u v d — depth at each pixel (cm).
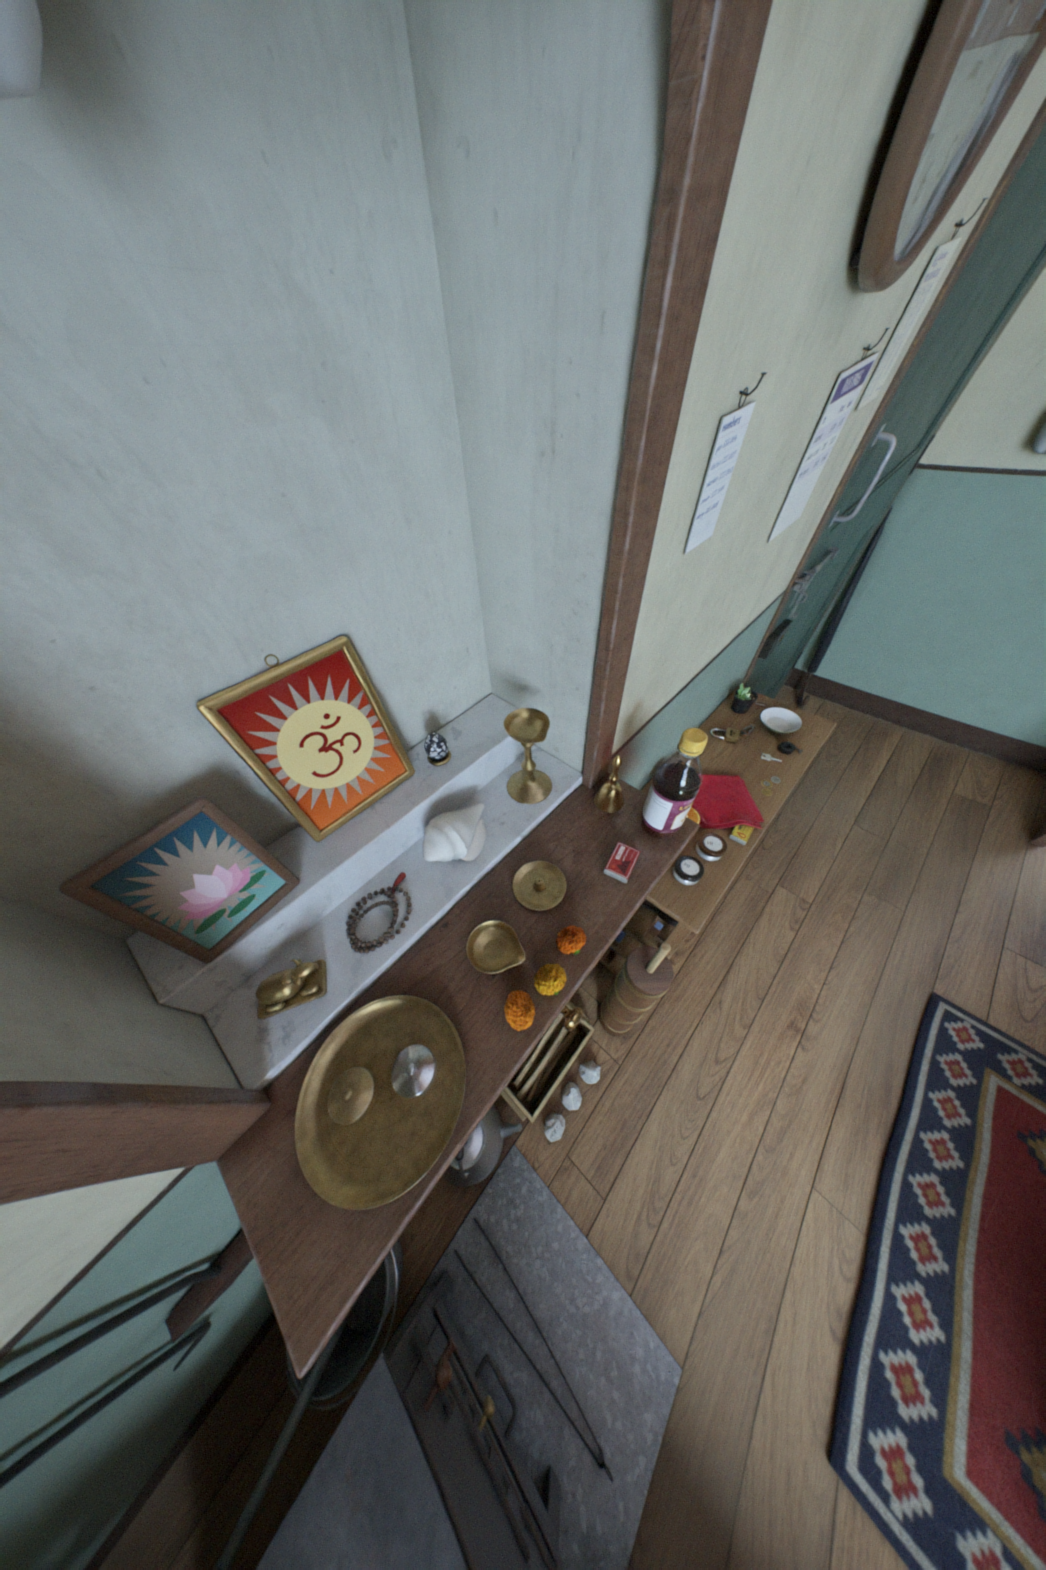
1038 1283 105.8
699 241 29.4
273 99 30.0
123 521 32.6
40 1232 34.4
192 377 31.9
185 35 27.4
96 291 28.0
